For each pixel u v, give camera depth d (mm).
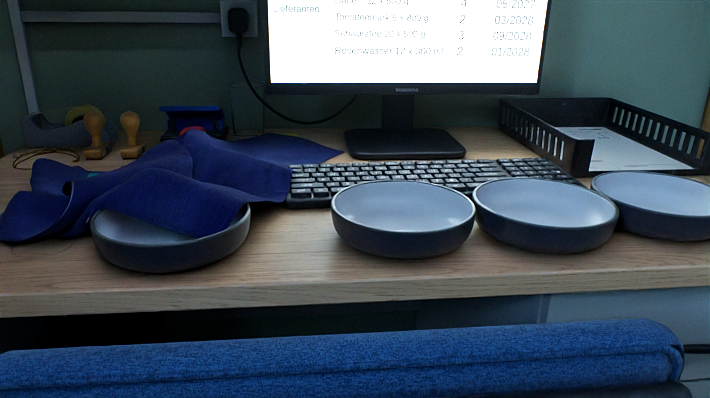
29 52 1051
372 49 946
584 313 662
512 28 959
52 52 1059
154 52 1080
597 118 1205
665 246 648
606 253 629
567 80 1194
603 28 1161
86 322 1023
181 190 614
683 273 605
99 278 556
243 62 1106
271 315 1259
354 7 918
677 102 1242
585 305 658
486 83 990
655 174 773
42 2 1025
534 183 743
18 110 1091
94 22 1048
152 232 644
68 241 634
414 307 1294
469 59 971
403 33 942
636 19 1162
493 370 323
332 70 951
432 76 974
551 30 1151
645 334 335
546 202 737
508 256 618
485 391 324
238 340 321
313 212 728
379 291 570
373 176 801
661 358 337
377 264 595
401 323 1377
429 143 1011
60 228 618
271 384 309
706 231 633
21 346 923
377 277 568
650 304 668
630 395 313
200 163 794
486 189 723
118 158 937
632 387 317
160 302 547
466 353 319
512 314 756
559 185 731
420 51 956
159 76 1097
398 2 922
